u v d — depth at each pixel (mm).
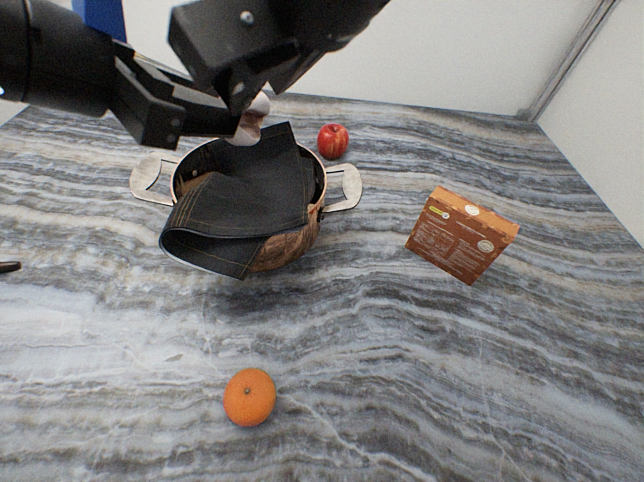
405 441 359
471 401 395
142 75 180
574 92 805
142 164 469
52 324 405
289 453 340
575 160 787
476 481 341
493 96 904
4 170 579
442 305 483
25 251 471
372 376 403
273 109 828
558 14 745
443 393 398
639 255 602
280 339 422
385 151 751
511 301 501
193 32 123
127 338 403
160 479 315
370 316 458
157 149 666
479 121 904
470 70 848
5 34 140
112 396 358
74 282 446
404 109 906
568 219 652
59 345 389
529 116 921
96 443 329
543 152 824
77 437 331
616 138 685
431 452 354
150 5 741
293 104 857
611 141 696
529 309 495
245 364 396
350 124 818
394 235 571
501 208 653
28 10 147
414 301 483
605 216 672
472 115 925
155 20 765
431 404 388
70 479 308
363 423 366
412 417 376
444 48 806
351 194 481
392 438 359
